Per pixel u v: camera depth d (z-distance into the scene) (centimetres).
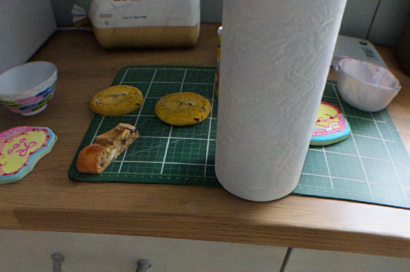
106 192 39.7
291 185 38.4
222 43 27.5
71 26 69.9
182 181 40.3
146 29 55.7
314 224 37.8
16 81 48.5
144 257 48.5
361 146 45.3
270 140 31.7
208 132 45.4
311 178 41.2
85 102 50.2
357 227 37.7
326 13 21.8
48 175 41.3
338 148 44.7
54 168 42.0
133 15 53.5
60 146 44.4
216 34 65.4
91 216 38.4
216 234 39.7
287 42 23.4
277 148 32.5
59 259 49.2
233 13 23.7
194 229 39.2
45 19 60.4
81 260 50.3
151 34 56.6
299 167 36.8
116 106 46.9
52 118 48.1
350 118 49.0
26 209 38.4
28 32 55.6
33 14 56.1
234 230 38.8
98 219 38.8
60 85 53.7
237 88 28.7
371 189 40.7
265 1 21.2
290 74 25.8
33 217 39.1
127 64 57.2
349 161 43.4
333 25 23.1
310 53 24.4
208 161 42.3
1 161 41.5
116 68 56.4
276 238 39.4
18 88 49.2
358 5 62.0
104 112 46.9
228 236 39.8
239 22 23.7
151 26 55.3
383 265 45.6
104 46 58.7
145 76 54.0
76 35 66.4
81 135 45.6
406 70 60.8
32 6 55.3
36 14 57.0
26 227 40.8
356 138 46.3
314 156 43.5
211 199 39.3
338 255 44.7
